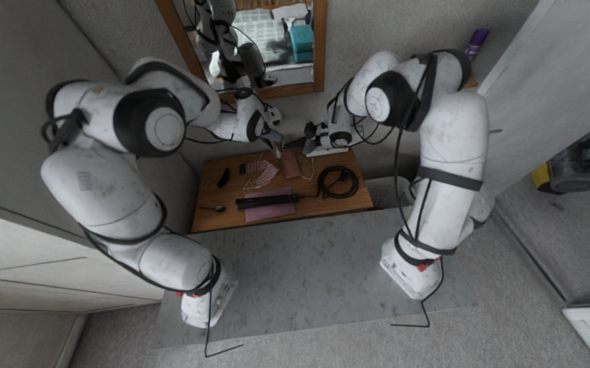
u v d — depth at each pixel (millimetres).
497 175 1373
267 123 781
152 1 606
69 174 277
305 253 803
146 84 348
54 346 1270
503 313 1337
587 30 646
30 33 495
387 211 885
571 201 1753
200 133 1018
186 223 1053
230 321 688
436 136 373
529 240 1590
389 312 676
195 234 876
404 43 794
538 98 855
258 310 702
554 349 1223
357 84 507
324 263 777
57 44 553
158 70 354
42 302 1019
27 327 1163
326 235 839
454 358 1226
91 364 1312
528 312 1332
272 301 715
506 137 1045
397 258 690
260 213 924
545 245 1562
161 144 313
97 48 681
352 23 717
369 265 763
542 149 1182
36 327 1200
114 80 725
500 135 1025
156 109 297
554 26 623
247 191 1002
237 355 1295
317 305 700
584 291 1380
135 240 374
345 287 726
